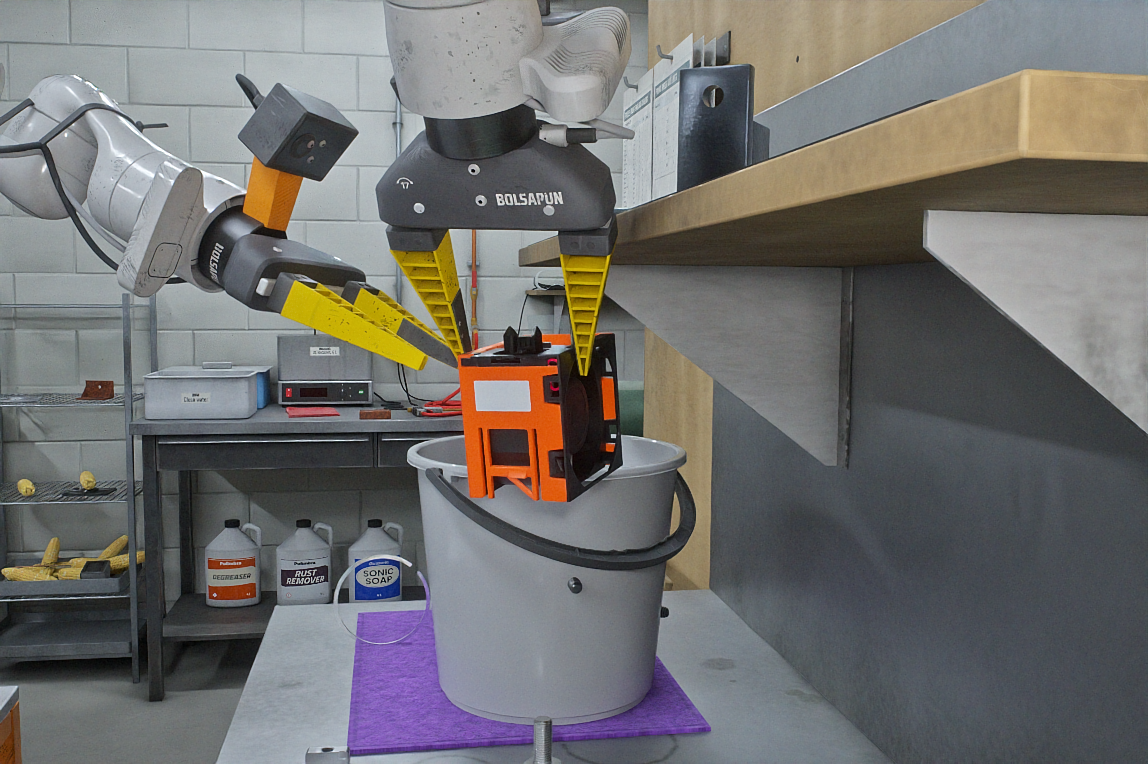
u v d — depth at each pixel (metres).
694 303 1.002
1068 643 0.683
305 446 3.415
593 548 0.968
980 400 0.786
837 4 1.090
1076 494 0.675
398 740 0.957
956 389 0.820
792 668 1.162
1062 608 0.689
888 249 0.636
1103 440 0.648
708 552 1.556
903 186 0.274
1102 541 0.650
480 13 0.474
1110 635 0.642
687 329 1.003
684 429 1.682
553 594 0.967
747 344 1.014
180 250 0.696
